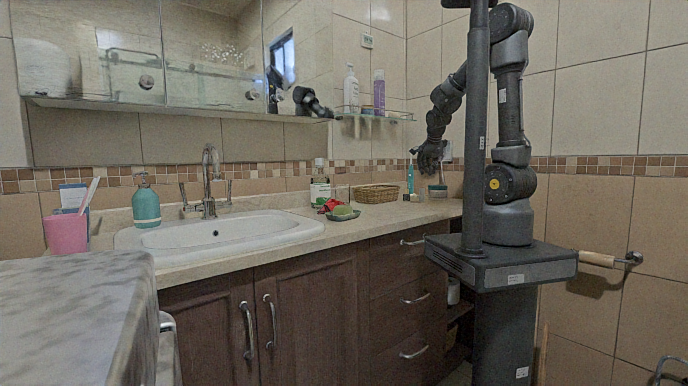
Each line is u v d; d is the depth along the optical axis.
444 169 1.536
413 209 1.204
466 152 0.757
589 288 1.094
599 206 1.050
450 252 0.842
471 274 0.750
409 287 1.083
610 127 1.006
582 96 1.059
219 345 0.669
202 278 0.606
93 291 0.228
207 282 0.637
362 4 1.431
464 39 1.385
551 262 0.766
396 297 1.041
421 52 1.578
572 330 1.149
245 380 0.711
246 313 0.665
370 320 0.968
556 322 1.191
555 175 1.149
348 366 0.929
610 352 1.059
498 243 0.852
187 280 0.588
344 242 0.836
